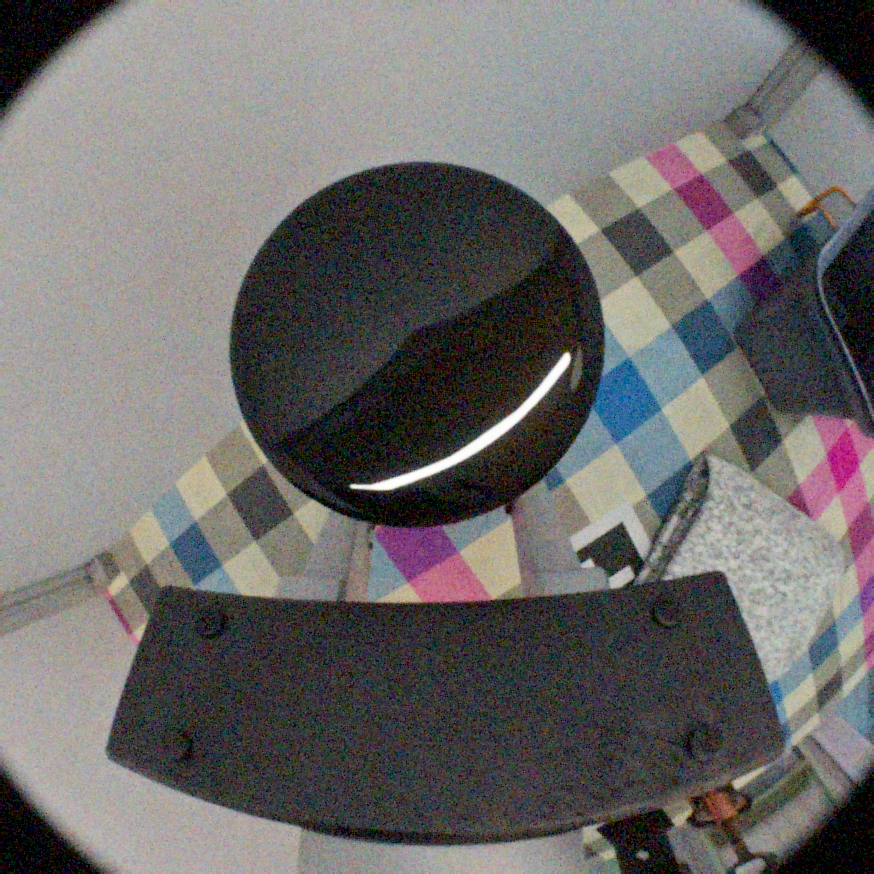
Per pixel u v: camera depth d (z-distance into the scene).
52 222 0.068
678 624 0.056
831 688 0.266
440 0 0.075
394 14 0.075
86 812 0.148
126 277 0.112
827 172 0.216
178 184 0.095
